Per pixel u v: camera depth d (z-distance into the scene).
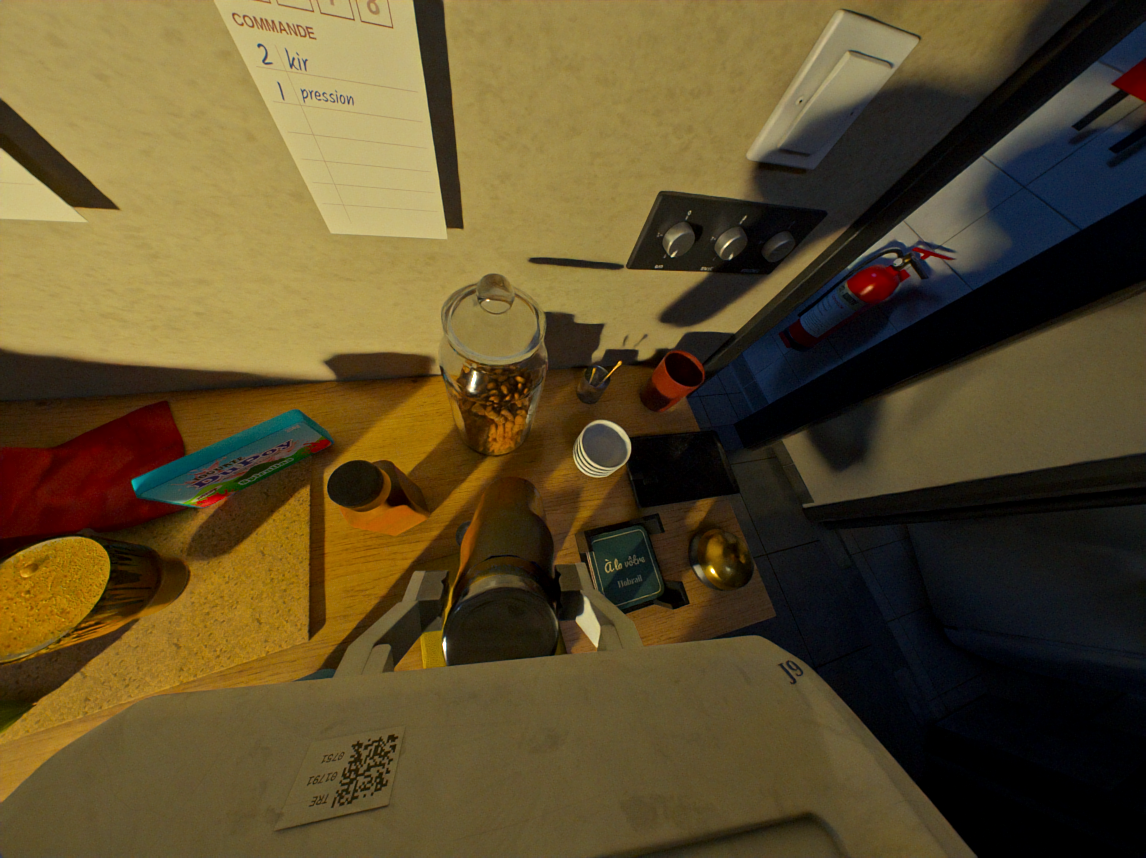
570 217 0.288
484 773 0.065
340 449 0.403
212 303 0.297
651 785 0.065
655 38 0.191
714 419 1.696
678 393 0.460
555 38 0.183
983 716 1.201
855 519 1.400
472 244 0.294
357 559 0.355
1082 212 0.776
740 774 0.068
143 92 0.171
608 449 0.425
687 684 0.085
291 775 0.063
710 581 0.402
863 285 1.104
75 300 0.269
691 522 0.455
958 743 1.133
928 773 1.159
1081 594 1.082
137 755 0.063
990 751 1.061
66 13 0.145
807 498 1.529
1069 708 1.377
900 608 1.427
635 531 0.416
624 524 0.430
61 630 0.218
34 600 0.222
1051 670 1.175
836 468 1.395
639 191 0.277
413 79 0.177
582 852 0.056
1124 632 0.990
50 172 0.193
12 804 0.056
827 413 1.249
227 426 0.389
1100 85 0.735
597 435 0.430
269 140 0.200
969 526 1.395
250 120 0.190
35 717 0.259
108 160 0.193
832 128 0.246
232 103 0.182
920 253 1.065
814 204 0.325
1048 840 0.887
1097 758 0.954
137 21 0.151
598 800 0.063
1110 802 0.847
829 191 0.314
